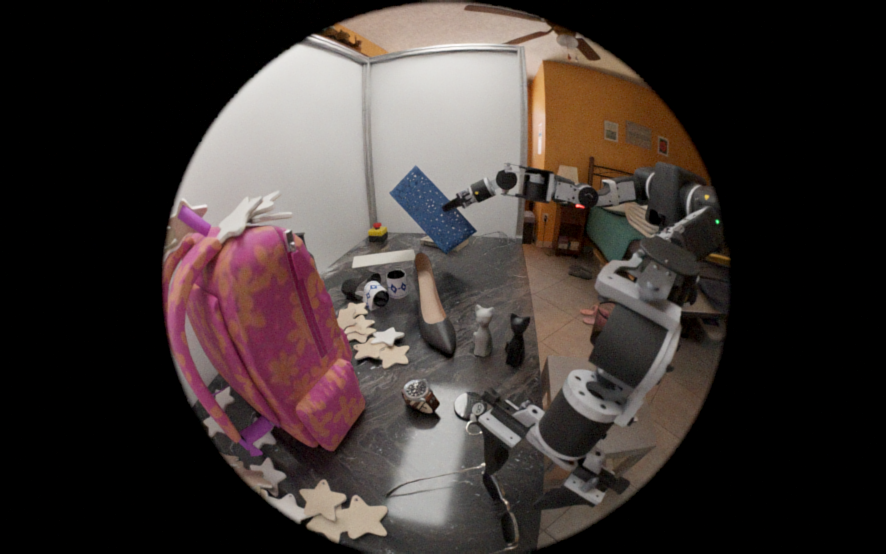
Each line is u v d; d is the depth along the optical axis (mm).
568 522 628
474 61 803
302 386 290
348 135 919
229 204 450
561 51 1674
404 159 1087
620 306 138
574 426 148
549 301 2150
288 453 308
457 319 653
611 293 141
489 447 220
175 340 141
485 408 413
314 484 269
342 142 890
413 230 1251
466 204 675
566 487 148
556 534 586
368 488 281
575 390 158
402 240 1168
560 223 2783
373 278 817
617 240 1930
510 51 741
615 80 1923
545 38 1448
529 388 454
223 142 368
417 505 262
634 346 124
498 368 505
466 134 986
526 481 289
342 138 883
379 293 749
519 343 486
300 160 684
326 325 331
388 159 1098
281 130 559
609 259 2023
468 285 802
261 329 225
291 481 261
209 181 366
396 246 1104
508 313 670
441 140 1018
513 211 1113
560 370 888
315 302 306
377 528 214
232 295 190
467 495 278
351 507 241
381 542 199
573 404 152
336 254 987
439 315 636
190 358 159
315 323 309
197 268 168
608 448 564
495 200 1106
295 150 647
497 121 932
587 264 2807
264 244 222
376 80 905
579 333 1759
